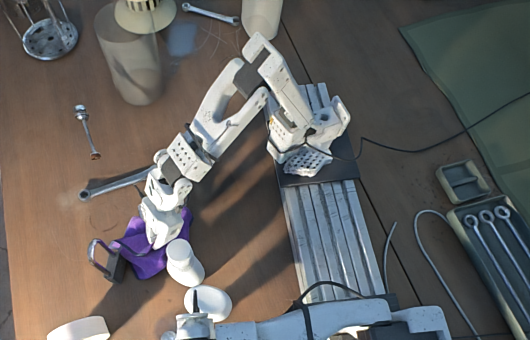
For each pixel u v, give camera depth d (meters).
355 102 0.612
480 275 0.492
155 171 0.397
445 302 0.489
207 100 0.336
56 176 0.575
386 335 0.194
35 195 0.564
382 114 0.602
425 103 0.607
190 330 0.193
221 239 0.530
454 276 0.501
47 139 0.601
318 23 0.679
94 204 0.556
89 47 0.672
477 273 0.502
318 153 0.507
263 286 0.503
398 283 0.500
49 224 0.545
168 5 0.681
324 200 0.510
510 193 0.543
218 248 0.525
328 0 0.699
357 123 0.597
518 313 0.474
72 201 0.558
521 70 0.625
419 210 0.538
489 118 0.591
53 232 0.541
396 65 0.638
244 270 0.512
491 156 0.565
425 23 0.669
